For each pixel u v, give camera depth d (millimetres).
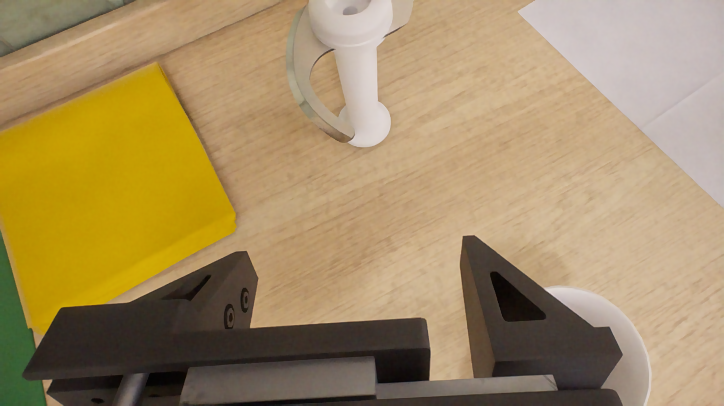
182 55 401
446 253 327
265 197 350
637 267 316
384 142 360
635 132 350
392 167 353
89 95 365
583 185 338
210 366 93
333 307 319
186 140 359
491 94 369
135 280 327
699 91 359
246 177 357
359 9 246
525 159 348
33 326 316
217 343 94
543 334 116
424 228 334
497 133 357
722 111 352
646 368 238
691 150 342
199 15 383
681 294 308
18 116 385
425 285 320
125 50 378
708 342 297
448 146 356
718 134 345
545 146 351
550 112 361
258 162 361
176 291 123
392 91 376
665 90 361
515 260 322
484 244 142
